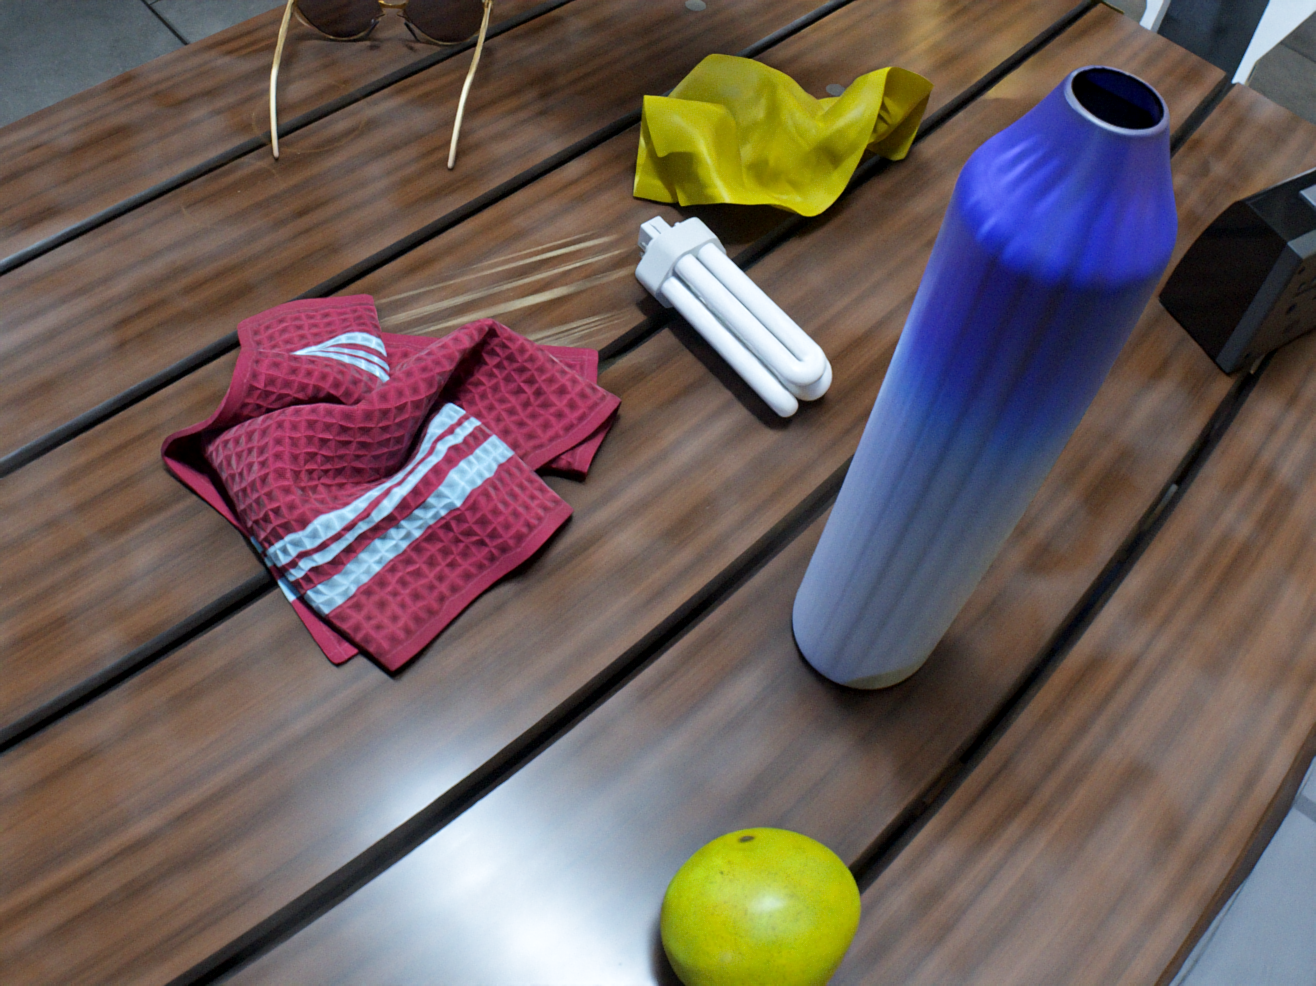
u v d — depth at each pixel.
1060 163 0.272
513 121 0.724
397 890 0.370
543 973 0.348
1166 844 0.378
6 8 2.126
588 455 0.519
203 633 0.450
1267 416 0.552
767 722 0.430
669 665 0.450
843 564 0.399
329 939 0.352
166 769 0.399
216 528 0.490
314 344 0.556
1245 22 0.884
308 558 0.450
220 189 0.664
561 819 0.396
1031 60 0.802
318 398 0.500
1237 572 0.479
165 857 0.370
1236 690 0.430
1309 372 0.576
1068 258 0.273
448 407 0.515
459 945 0.354
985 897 0.368
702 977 0.311
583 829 0.393
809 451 0.538
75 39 2.052
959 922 0.360
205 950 0.343
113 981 0.329
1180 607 0.466
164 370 0.559
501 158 0.697
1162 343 0.594
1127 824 0.386
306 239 0.636
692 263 0.578
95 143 0.690
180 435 0.492
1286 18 0.825
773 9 0.837
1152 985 0.331
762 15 0.830
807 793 0.406
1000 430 0.314
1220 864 0.368
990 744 0.421
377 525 0.461
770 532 0.504
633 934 0.360
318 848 0.380
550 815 0.397
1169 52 0.822
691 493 0.518
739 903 0.316
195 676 0.432
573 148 0.710
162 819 0.382
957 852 0.383
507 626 0.462
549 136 0.715
